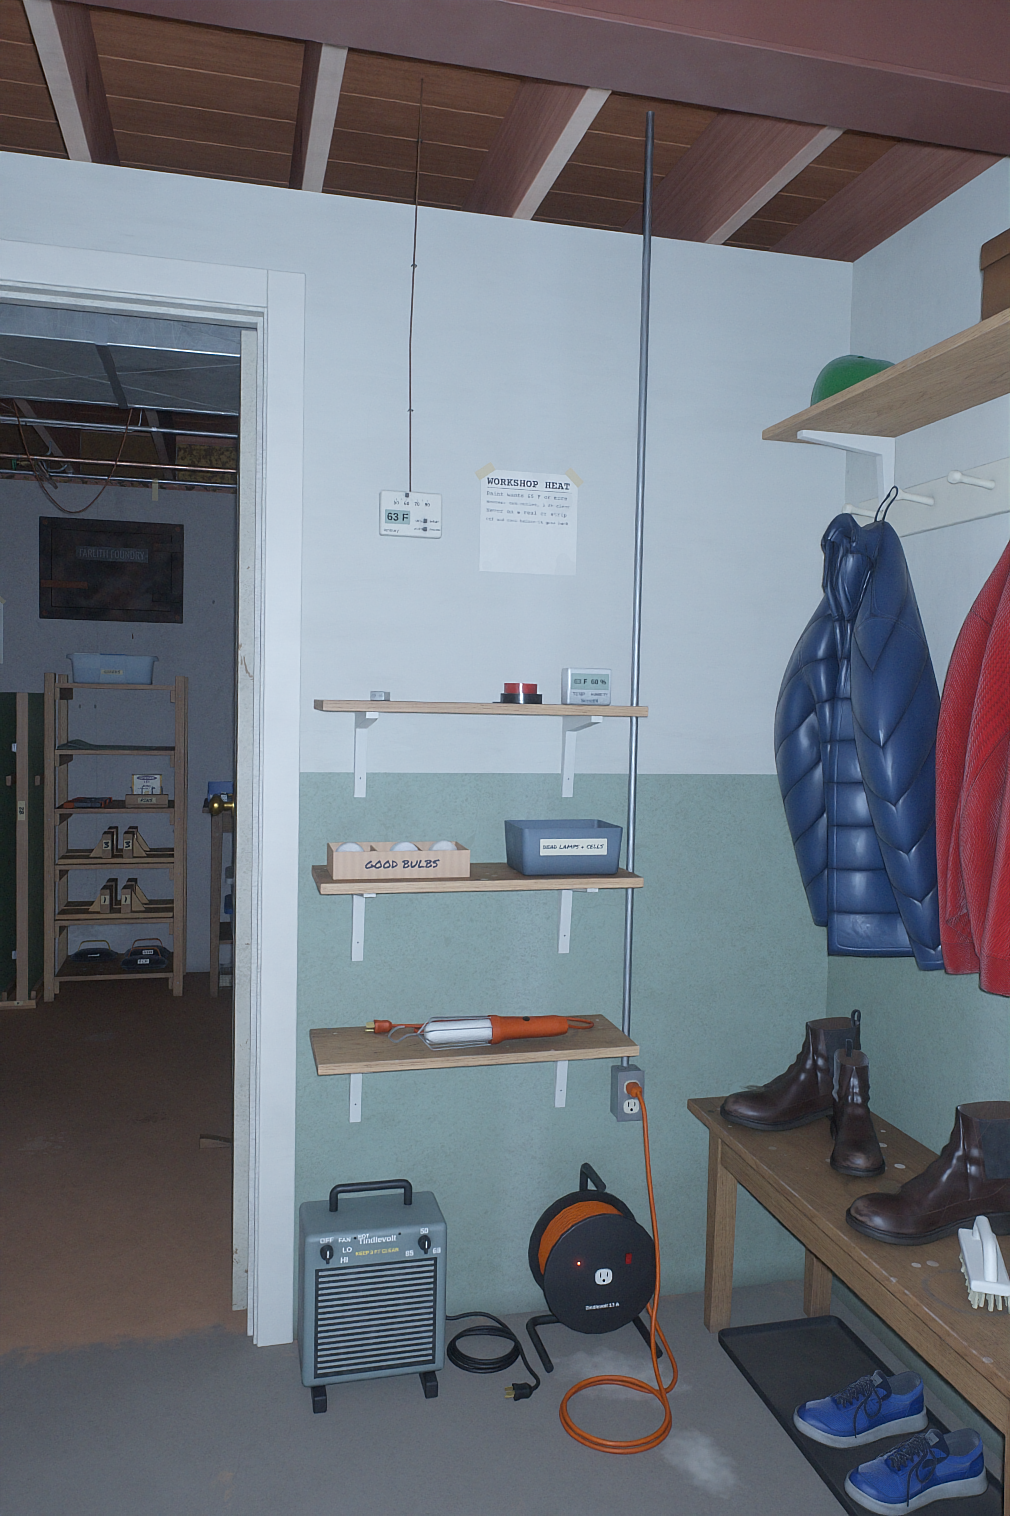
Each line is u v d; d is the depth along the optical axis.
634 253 2.231
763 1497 1.770
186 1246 2.536
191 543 4.944
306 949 2.144
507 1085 2.257
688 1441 1.901
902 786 1.804
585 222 2.726
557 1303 2.108
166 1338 2.172
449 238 2.140
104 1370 2.065
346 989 2.167
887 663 1.847
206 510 4.953
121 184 1.992
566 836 2.062
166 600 4.897
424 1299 2.014
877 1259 1.618
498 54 1.277
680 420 2.274
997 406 1.901
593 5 1.267
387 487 2.135
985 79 1.394
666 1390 2.029
